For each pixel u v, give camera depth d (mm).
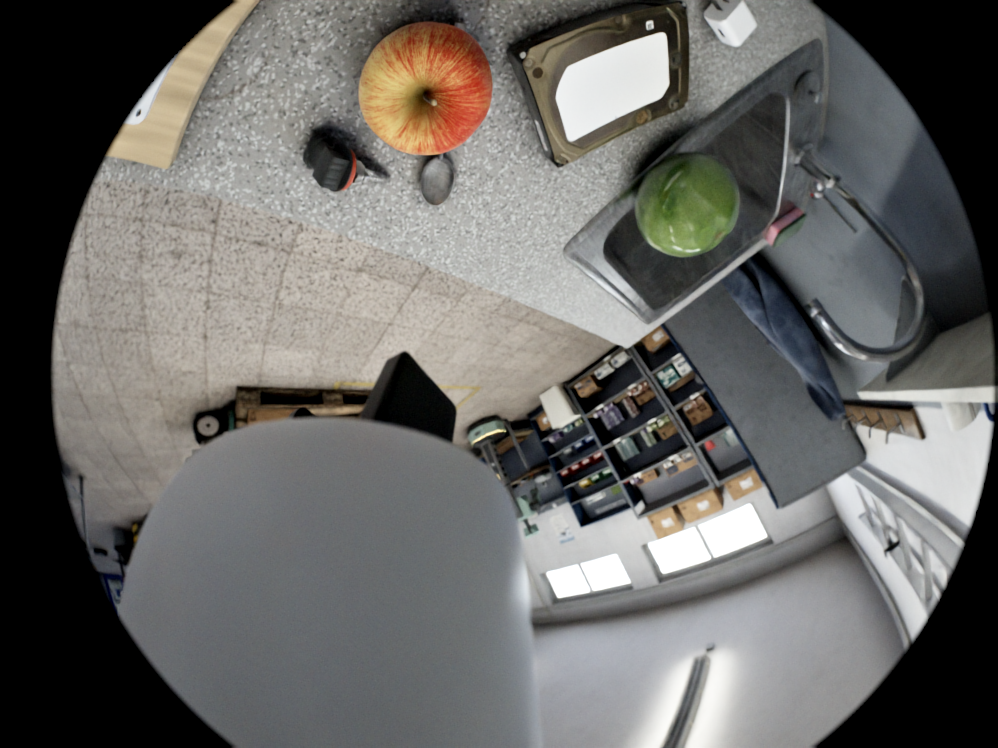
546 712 2054
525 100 180
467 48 97
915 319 230
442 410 61
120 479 1196
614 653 2696
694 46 161
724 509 2982
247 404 1350
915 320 230
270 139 127
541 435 4462
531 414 4507
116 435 949
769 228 519
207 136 98
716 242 269
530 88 157
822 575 1855
